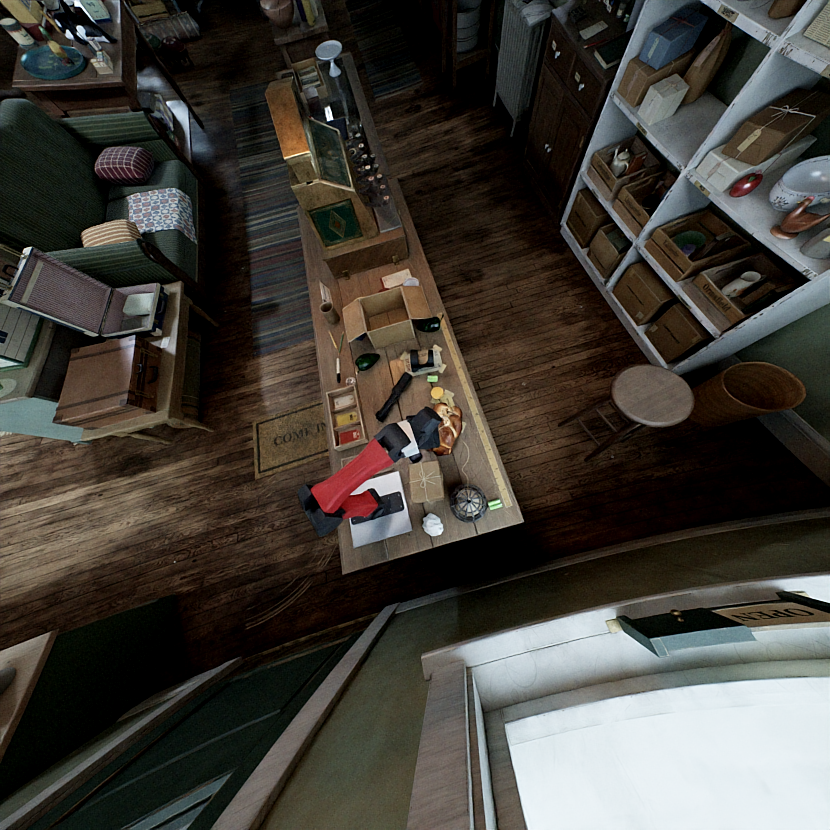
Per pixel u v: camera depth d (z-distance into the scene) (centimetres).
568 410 202.0
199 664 172.9
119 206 276.4
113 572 198.6
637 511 173.8
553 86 234.8
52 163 259.7
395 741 62.4
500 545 175.0
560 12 222.7
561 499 180.8
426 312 121.1
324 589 177.8
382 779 55.3
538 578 144.5
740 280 157.3
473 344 232.6
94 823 86.9
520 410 206.2
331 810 54.0
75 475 229.3
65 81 284.4
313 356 247.6
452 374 120.3
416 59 409.7
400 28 439.3
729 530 154.0
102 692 154.2
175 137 353.4
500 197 295.4
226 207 342.5
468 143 334.5
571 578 130.9
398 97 385.6
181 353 221.0
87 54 299.0
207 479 215.3
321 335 137.0
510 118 339.8
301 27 325.4
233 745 88.8
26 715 136.2
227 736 95.2
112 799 93.2
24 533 216.5
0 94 259.1
